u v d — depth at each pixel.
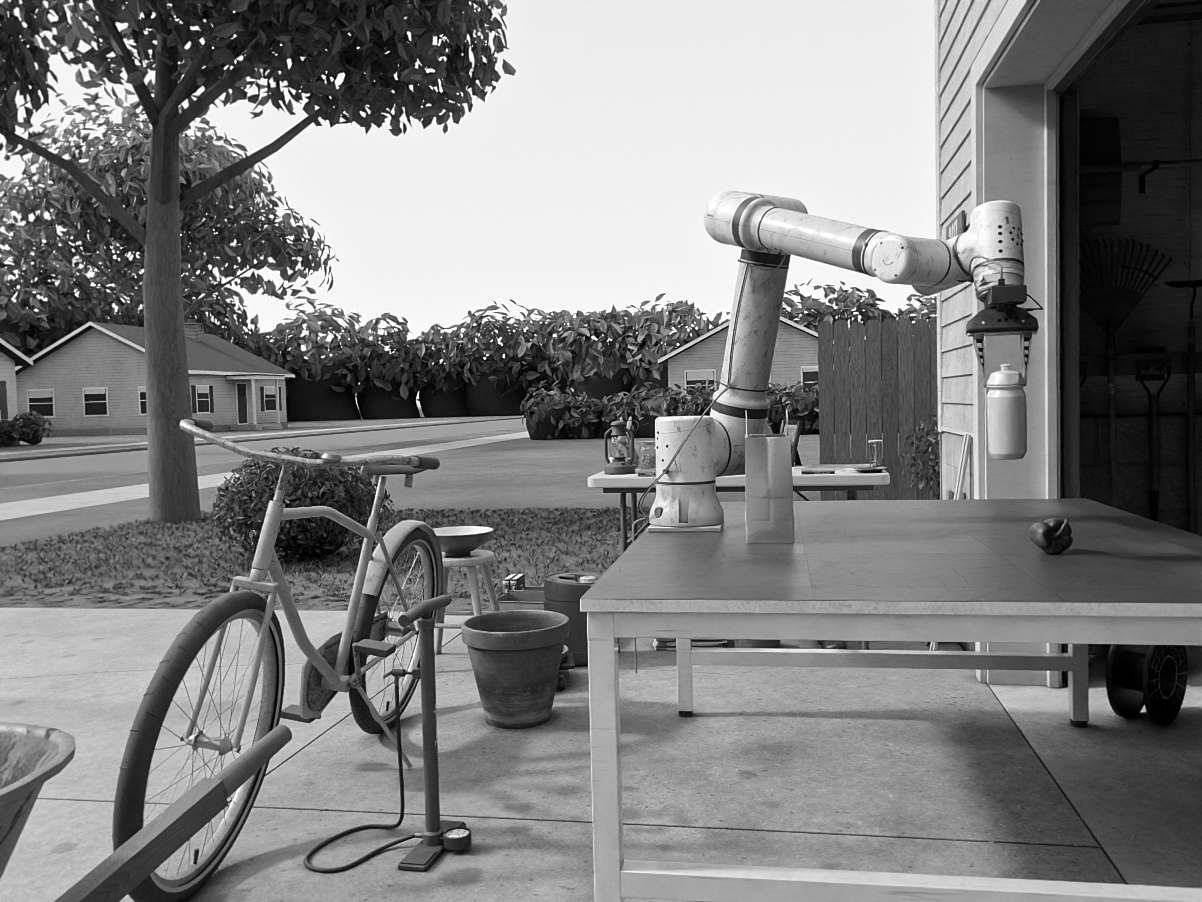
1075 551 2.181
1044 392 3.619
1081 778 2.792
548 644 3.295
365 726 3.152
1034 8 2.865
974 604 1.691
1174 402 4.425
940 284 2.207
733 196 2.536
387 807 2.711
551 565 6.522
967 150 3.973
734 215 2.494
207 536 8.533
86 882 1.306
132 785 1.920
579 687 3.796
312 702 2.858
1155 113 4.380
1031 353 3.620
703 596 1.789
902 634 1.721
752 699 3.590
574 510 9.748
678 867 1.829
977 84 3.616
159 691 1.970
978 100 3.625
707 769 2.926
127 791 1.918
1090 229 4.448
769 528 2.406
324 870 2.338
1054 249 3.560
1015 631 1.692
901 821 2.540
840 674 3.882
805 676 3.866
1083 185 4.349
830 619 1.739
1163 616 1.645
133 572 6.669
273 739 1.621
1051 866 2.283
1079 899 1.698
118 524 9.677
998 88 3.594
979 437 3.682
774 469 2.399
